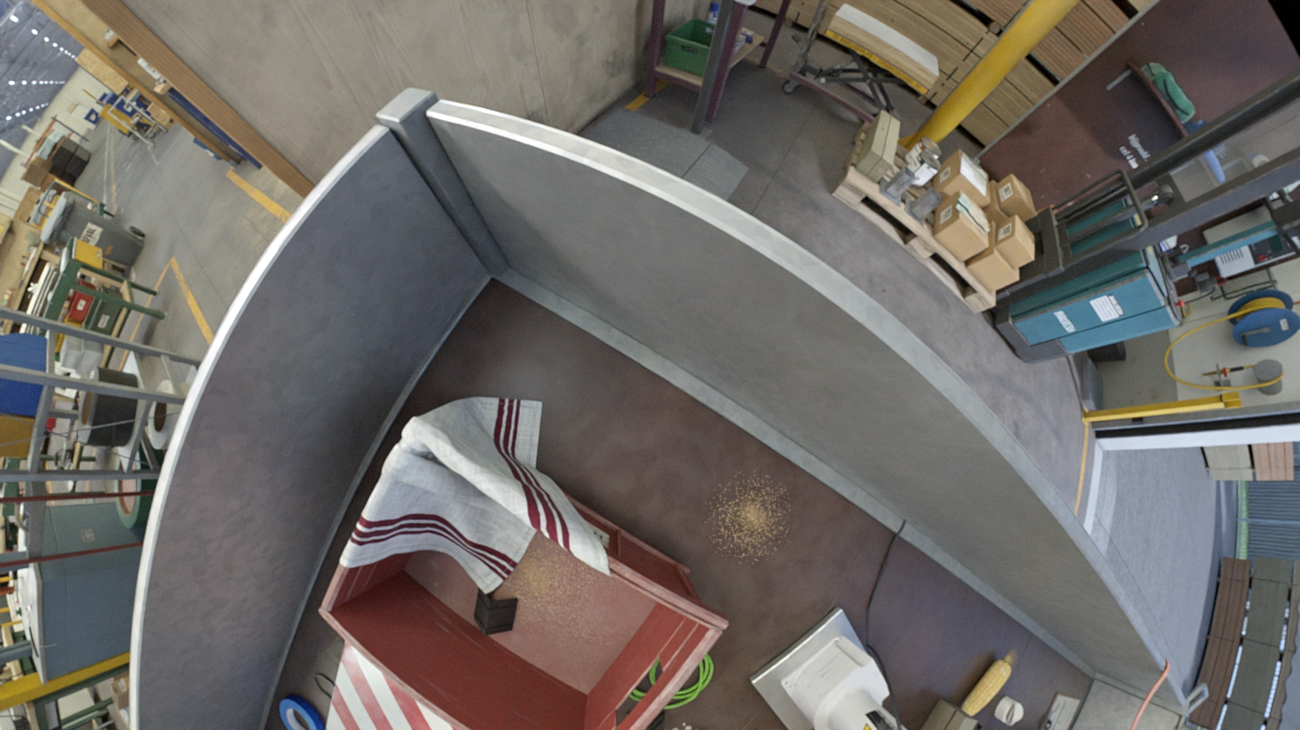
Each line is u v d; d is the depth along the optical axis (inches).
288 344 9.04
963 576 15.81
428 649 11.78
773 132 54.60
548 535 10.46
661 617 14.14
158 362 45.19
